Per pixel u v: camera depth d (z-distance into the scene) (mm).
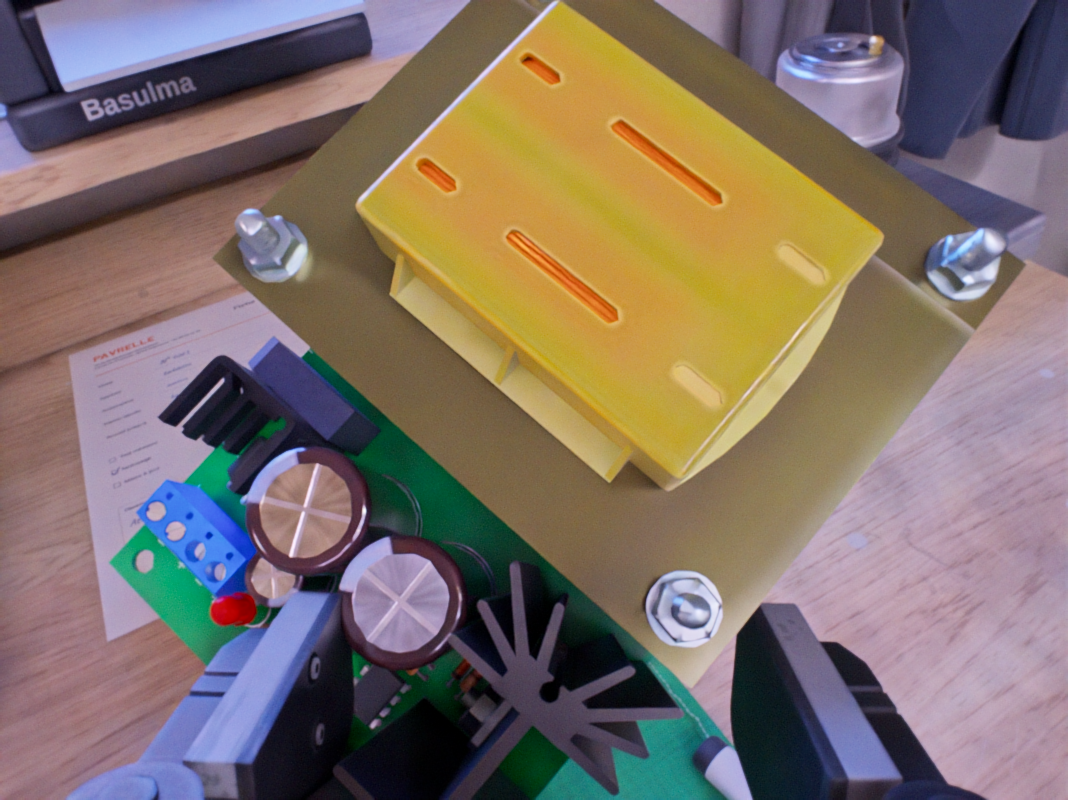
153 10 306
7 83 323
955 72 891
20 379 596
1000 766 316
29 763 359
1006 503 416
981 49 869
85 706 379
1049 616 364
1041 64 887
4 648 410
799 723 82
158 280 633
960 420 466
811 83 473
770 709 92
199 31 288
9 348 600
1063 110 919
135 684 386
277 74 378
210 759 73
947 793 69
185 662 393
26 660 403
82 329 621
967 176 1209
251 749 75
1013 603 372
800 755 81
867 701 90
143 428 535
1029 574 382
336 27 381
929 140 946
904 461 446
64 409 562
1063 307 536
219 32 286
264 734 77
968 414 469
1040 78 895
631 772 330
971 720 332
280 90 374
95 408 558
